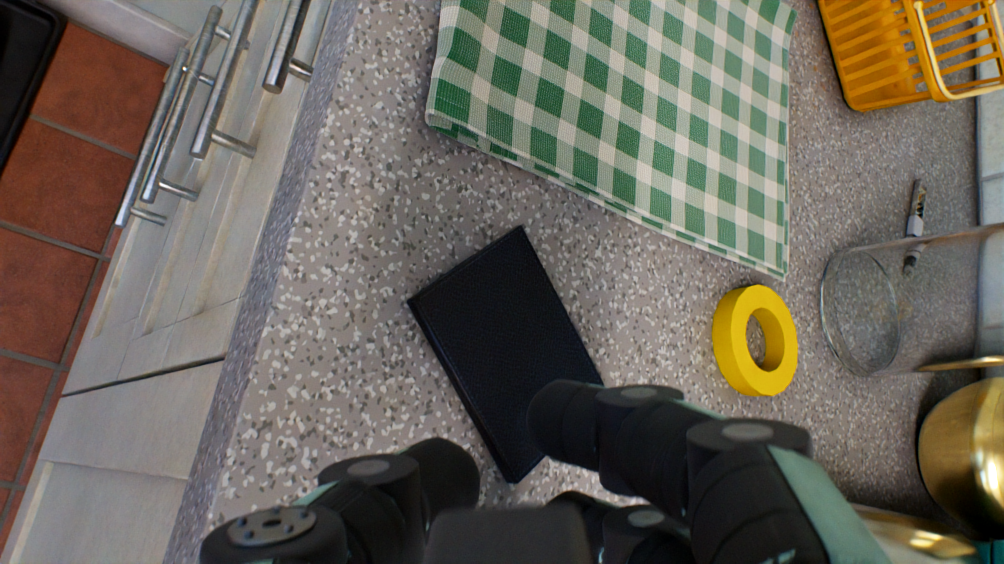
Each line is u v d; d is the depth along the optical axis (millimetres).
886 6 698
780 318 517
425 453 207
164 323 651
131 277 891
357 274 357
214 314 542
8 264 1068
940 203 715
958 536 513
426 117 387
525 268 406
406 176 381
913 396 629
